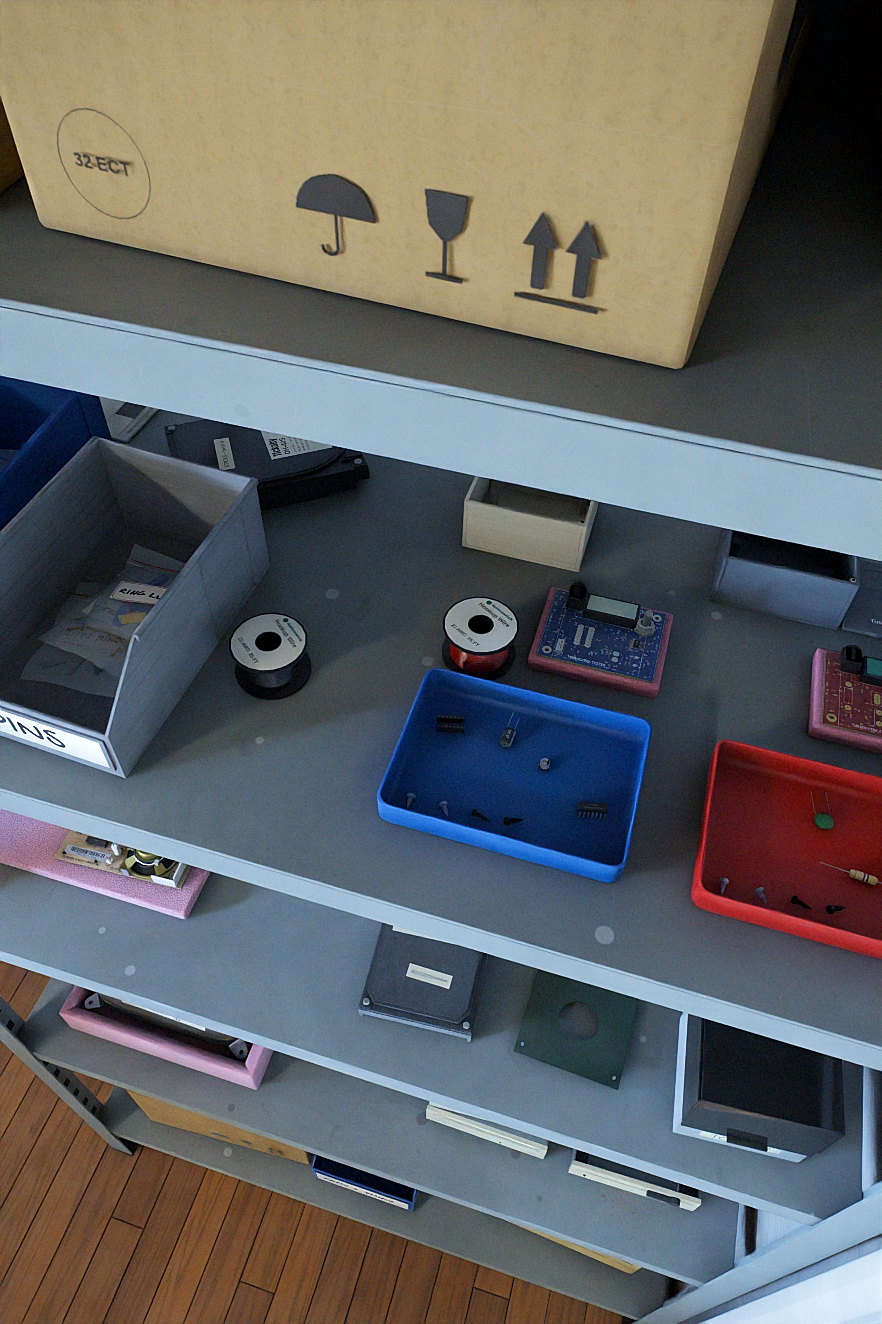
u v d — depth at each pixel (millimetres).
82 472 662
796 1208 754
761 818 578
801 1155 759
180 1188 1590
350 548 724
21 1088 1684
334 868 552
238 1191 1589
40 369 307
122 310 287
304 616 678
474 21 224
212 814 573
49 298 290
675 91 220
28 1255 1524
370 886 546
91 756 576
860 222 334
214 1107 1162
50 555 654
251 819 572
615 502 279
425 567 713
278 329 282
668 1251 1076
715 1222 1096
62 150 291
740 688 645
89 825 583
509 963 877
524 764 599
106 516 704
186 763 596
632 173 236
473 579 706
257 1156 1488
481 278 272
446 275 274
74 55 267
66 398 696
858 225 333
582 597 678
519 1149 1134
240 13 242
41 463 682
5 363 309
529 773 595
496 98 234
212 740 608
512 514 689
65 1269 1513
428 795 583
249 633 627
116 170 289
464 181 253
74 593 677
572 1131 787
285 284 299
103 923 893
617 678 633
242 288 296
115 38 259
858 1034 498
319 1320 1478
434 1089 805
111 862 915
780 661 661
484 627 649
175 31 251
